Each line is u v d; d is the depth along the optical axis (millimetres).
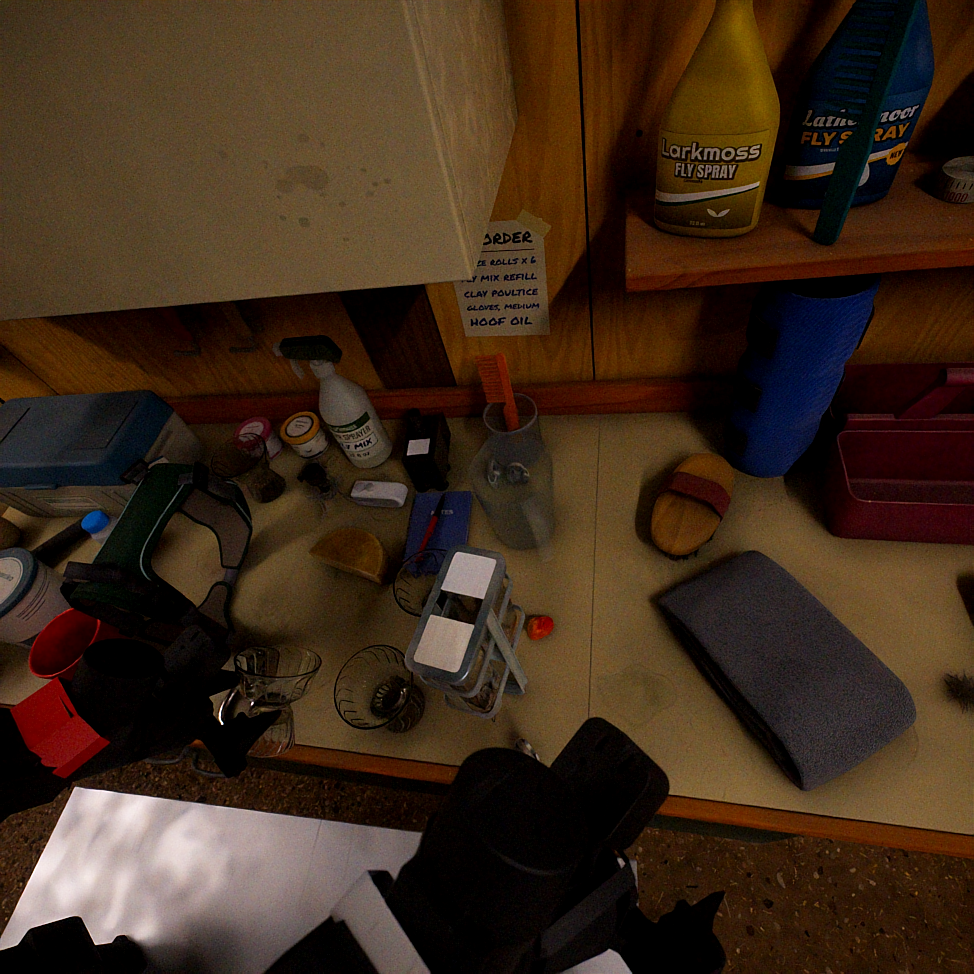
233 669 799
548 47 555
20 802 402
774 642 628
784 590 659
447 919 205
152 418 971
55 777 417
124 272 471
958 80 532
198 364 1029
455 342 895
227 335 955
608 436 930
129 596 669
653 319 806
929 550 714
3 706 835
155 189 403
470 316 846
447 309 842
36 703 431
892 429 712
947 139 573
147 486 753
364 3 295
